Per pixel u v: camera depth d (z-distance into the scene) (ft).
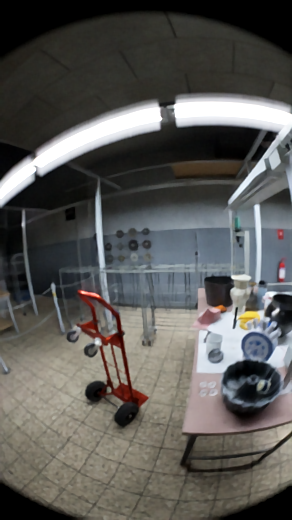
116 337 3.406
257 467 0.963
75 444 2.303
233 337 2.830
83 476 1.265
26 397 3.564
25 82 1.683
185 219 10.668
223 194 9.569
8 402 2.957
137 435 2.900
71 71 2.175
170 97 4.603
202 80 3.192
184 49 1.550
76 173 12.121
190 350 6.919
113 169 11.434
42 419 2.868
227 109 2.373
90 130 3.393
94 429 2.994
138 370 5.872
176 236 11.060
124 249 12.347
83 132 3.386
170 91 4.173
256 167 2.070
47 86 2.507
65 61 1.532
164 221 11.108
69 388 4.600
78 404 3.910
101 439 2.662
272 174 1.708
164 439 2.722
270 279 9.525
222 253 10.337
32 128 4.865
